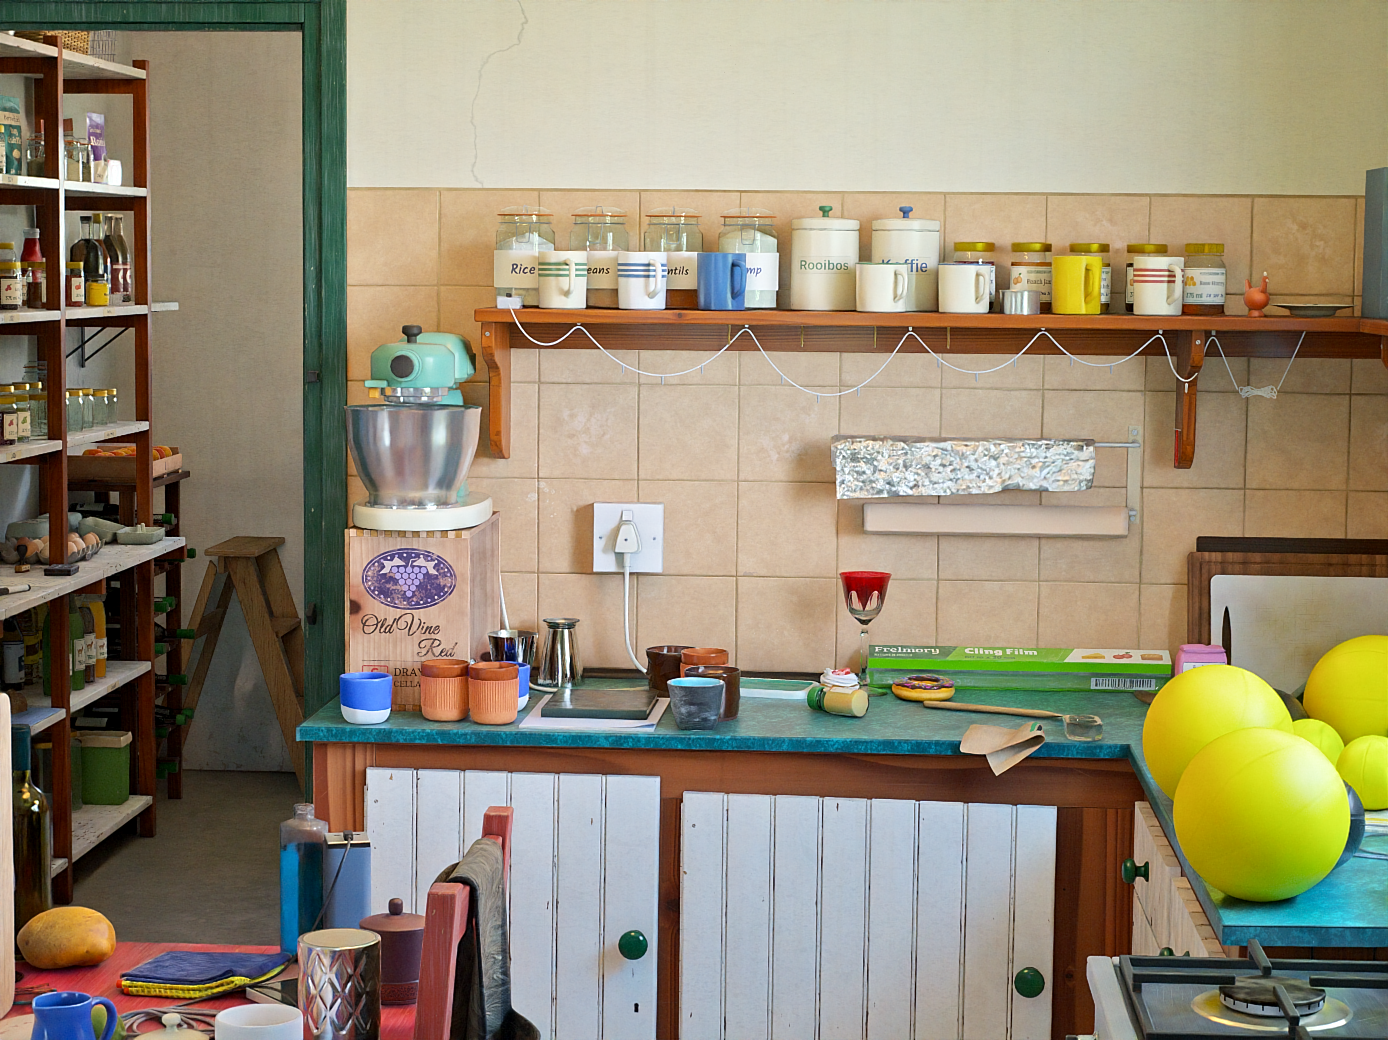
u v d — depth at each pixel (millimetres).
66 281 6924
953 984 4147
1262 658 4534
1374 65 4541
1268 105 4559
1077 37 4570
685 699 4175
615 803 4193
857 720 4305
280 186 8406
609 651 4721
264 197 8413
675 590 4703
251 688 8563
